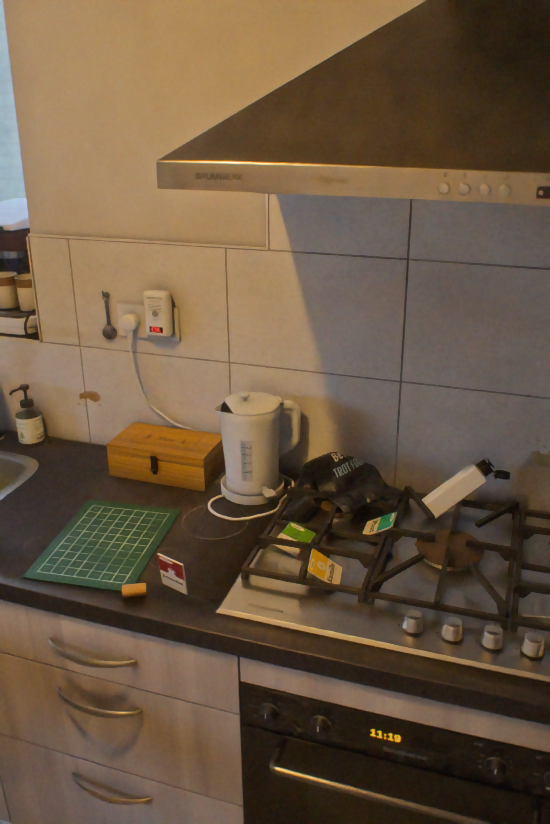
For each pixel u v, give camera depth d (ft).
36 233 5.915
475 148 3.253
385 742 4.190
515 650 4.073
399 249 5.050
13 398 6.604
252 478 5.498
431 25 3.754
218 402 5.953
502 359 5.111
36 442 6.418
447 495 5.218
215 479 5.913
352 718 4.198
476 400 5.279
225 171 3.534
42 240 5.900
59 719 5.051
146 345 5.963
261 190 3.515
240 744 4.578
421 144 3.329
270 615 4.363
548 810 3.997
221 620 4.364
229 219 5.376
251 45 4.872
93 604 4.499
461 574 4.713
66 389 6.380
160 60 5.095
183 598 4.552
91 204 5.675
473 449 5.425
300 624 4.289
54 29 5.244
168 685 4.578
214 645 4.300
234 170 3.519
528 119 3.283
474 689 3.849
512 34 3.600
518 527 5.203
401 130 3.400
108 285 5.865
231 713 4.501
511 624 4.197
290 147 3.484
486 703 3.854
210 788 4.829
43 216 5.845
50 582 4.697
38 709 5.083
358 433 5.668
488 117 3.336
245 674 4.337
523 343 5.025
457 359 5.211
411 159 3.293
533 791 3.994
